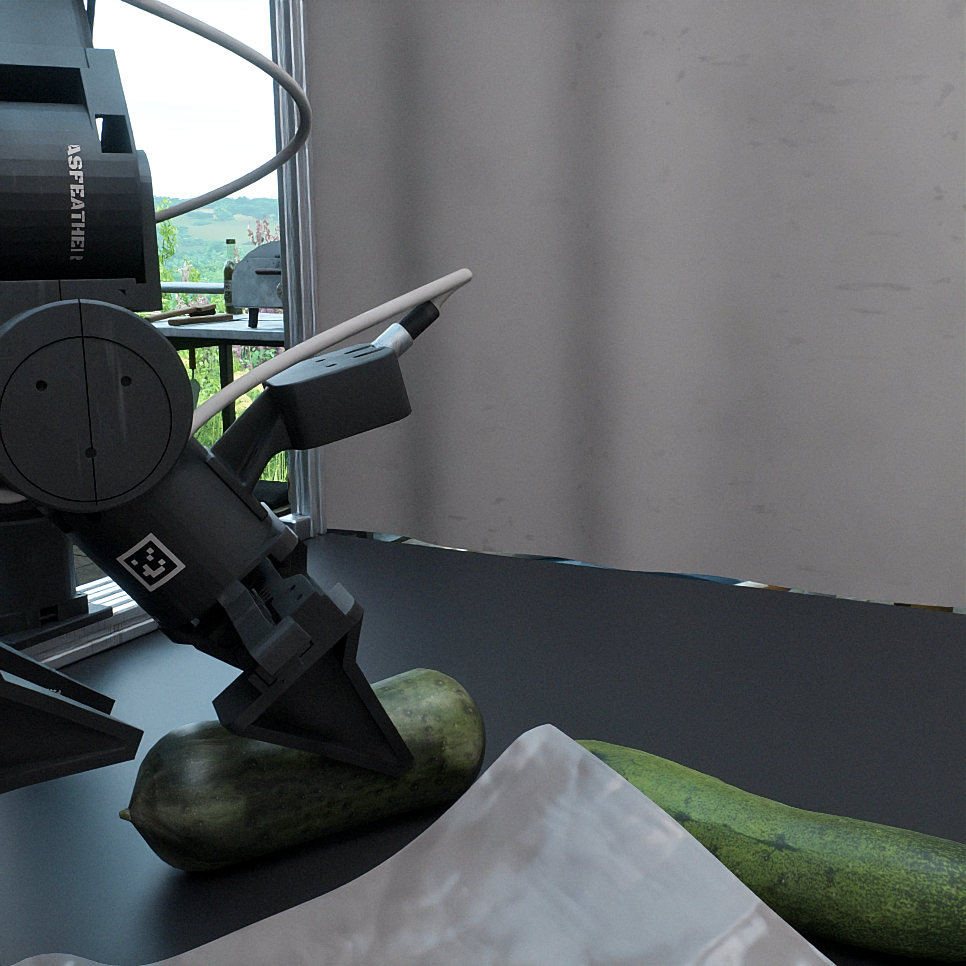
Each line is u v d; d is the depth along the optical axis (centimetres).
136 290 43.8
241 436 46.8
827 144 76.1
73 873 46.8
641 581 84.1
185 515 44.1
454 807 46.1
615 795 43.4
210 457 45.5
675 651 70.2
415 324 48.2
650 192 81.7
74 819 51.0
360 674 45.0
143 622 73.9
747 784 53.4
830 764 55.4
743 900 40.4
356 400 45.8
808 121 76.5
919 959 40.8
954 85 72.4
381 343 47.9
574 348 86.7
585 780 44.1
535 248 86.9
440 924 41.7
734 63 78.5
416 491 95.4
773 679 65.7
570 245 85.6
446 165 88.3
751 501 82.8
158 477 37.8
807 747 57.2
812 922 40.5
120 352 37.0
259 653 39.8
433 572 86.9
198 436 1037.8
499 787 45.6
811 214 77.3
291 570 52.3
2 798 53.0
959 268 74.1
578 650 70.5
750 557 83.5
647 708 61.9
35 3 44.8
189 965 40.3
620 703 62.6
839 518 79.5
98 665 69.1
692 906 40.5
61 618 68.1
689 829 42.2
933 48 72.4
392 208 92.4
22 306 38.9
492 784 45.9
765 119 78.0
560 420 88.4
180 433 37.9
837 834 40.7
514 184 86.6
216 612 47.1
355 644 44.1
